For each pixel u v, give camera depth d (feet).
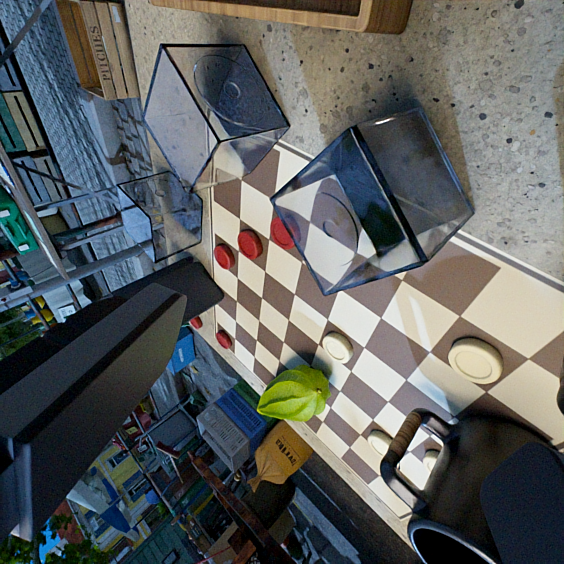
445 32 0.545
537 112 0.513
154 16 1.027
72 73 6.427
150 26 1.062
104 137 6.983
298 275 1.129
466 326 0.771
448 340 0.825
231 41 0.863
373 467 1.387
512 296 0.667
